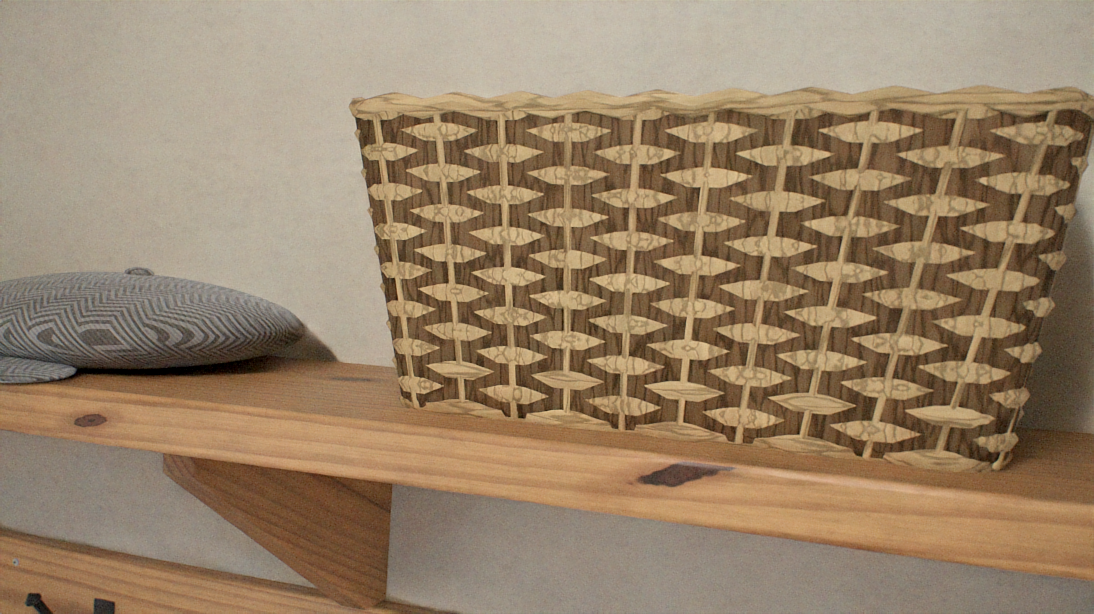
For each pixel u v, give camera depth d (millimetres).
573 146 502
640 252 499
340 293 834
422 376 554
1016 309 445
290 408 542
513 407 536
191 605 859
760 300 480
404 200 540
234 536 872
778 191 469
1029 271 442
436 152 529
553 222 512
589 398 521
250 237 864
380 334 822
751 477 447
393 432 509
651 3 741
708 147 477
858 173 456
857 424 474
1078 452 549
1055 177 433
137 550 908
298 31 845
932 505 422
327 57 836
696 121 479
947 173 443
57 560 910
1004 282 442
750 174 474
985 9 663
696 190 484
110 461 918
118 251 913
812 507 438
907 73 681
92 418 575
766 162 470
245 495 645
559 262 513
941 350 457
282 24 851
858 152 456
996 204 439
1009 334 448
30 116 948
